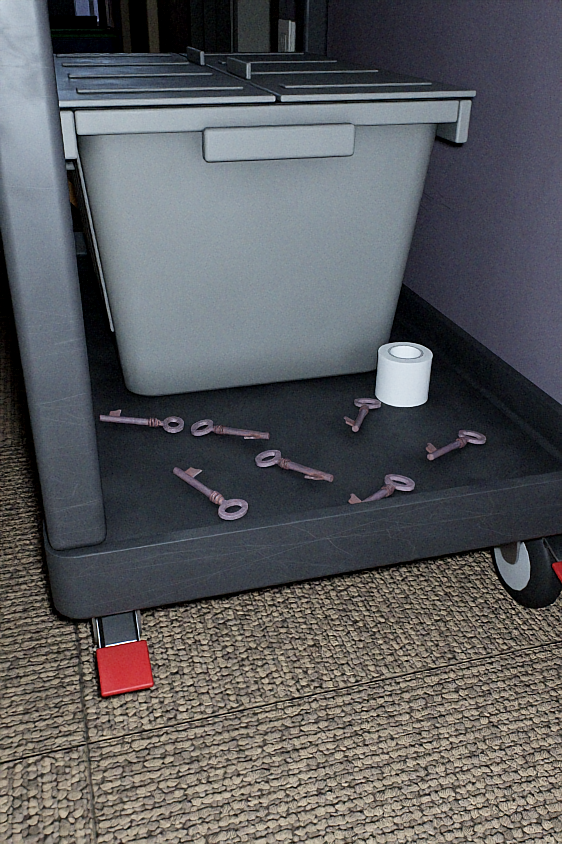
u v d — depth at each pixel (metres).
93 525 0.546
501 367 0.833
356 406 0.838
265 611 0.769
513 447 0.765
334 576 0.816
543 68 0.804
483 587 0.803
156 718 0.656
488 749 0.632
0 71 0.405
